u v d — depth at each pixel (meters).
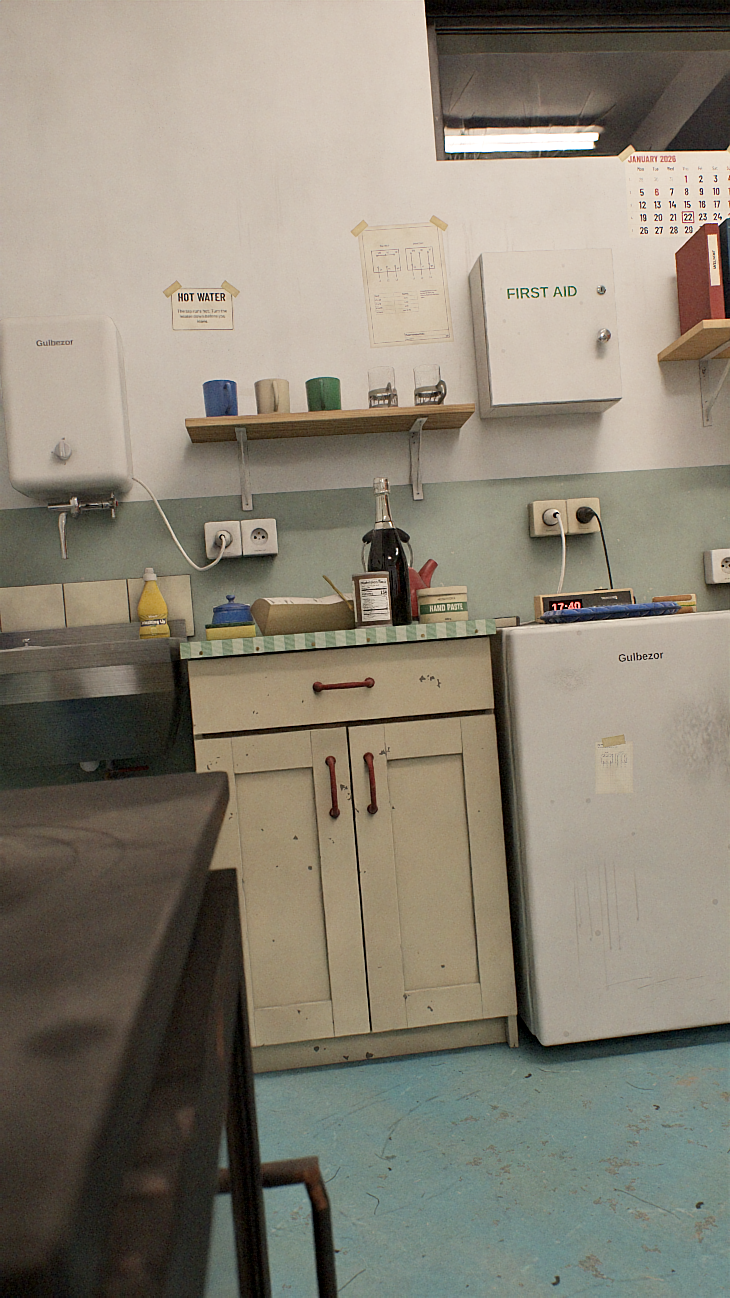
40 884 0.350
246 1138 0.523
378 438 2.249
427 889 1.795
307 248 2.225
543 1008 1.731
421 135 2.250
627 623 1.740
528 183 2.279
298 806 1.767
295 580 2.232
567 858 1.731
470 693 1.791
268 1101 1.691
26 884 0.353
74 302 2.170
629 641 1.739
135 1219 0.223
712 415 2.336
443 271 2.258
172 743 2.138
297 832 1.767
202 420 2.037
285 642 1.735
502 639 1.782
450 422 2.193
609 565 2.313
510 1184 1.385
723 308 2.116
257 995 1.763
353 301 2.238
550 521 2.221
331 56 2.225
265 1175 0.543
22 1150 0.162
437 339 2.259
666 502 2.326
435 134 2.429
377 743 1.773
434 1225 1.304
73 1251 0.144
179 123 2.190
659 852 1.750
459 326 2.266
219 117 2.200
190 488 2.204
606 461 2.309
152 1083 0.293
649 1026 1.752
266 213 2.214
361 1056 1.827
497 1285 1.176
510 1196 1.356
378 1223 1.318
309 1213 1.353
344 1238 1.291
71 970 0.253
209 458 2.207
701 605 2.339
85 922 0.297
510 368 2.146
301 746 1.758
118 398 2.047
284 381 2.112
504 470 2.282
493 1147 1.486
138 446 2.190
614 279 2.305
